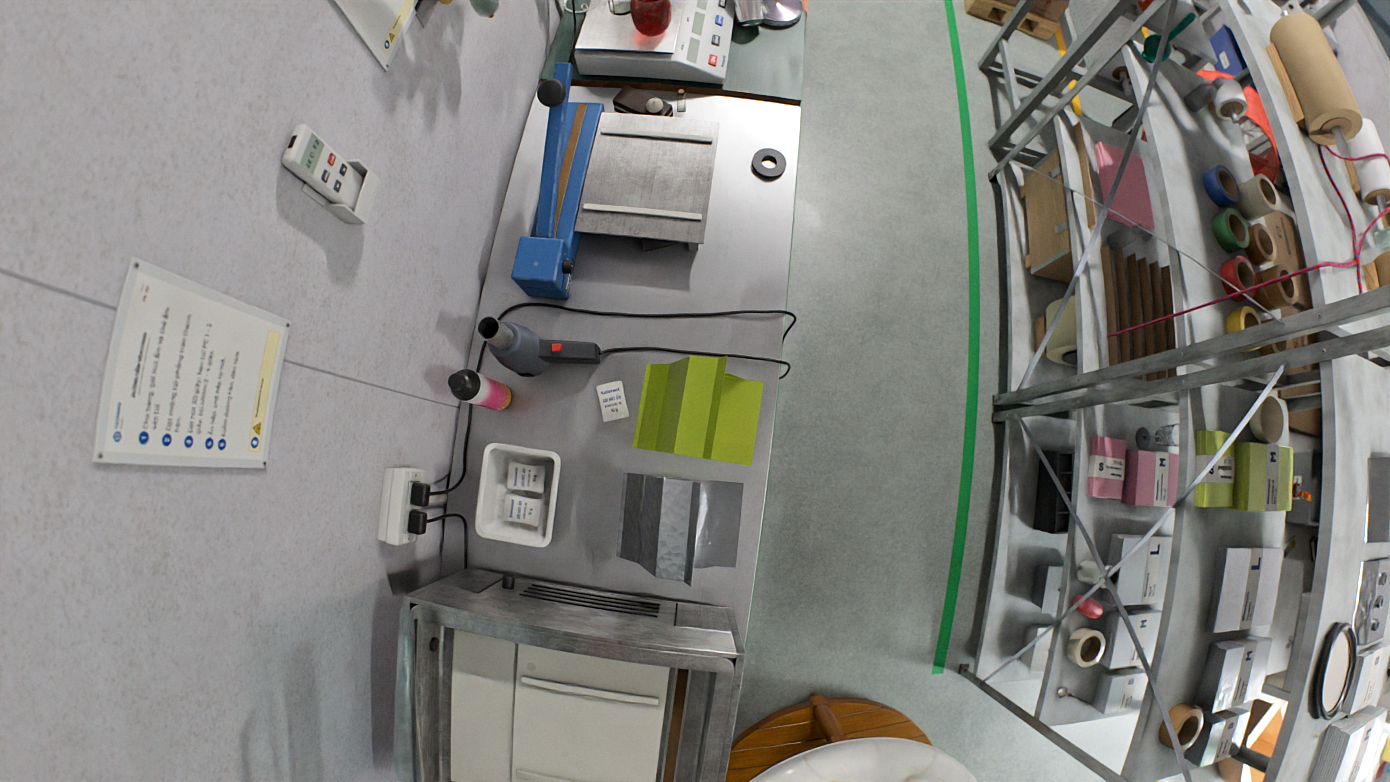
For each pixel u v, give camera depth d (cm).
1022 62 204.1
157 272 31.1
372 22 50.6
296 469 54.6
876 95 198.6
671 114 107.5
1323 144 57.4
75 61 17.2
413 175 71.5
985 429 181.5
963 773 120.9
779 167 106.4
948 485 178.9
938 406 182.4
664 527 84.0
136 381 30.3
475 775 71.8
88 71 18.7
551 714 73.1
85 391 25.2
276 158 43.1
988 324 186.5
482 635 75.2
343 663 63.9
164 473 34.2
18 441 18.9
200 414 38.3
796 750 156.5
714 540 97.9
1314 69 50.2
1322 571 49.5
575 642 69.5
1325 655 44.9
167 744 29.7
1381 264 50.4
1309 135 57.9
